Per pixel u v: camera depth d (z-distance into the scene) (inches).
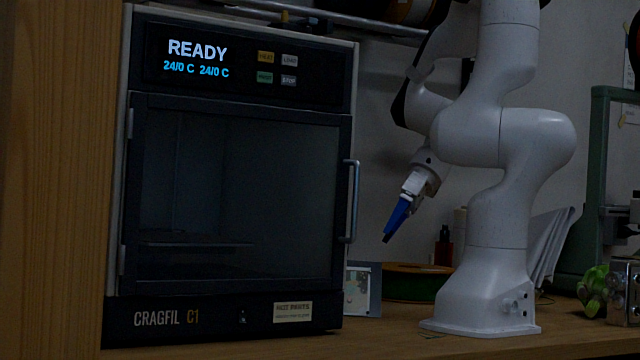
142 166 48.24
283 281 53.66
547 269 82.26
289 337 54.80
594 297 71.20
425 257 89.06
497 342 57.45
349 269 65.77
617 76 106.09
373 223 85.12
